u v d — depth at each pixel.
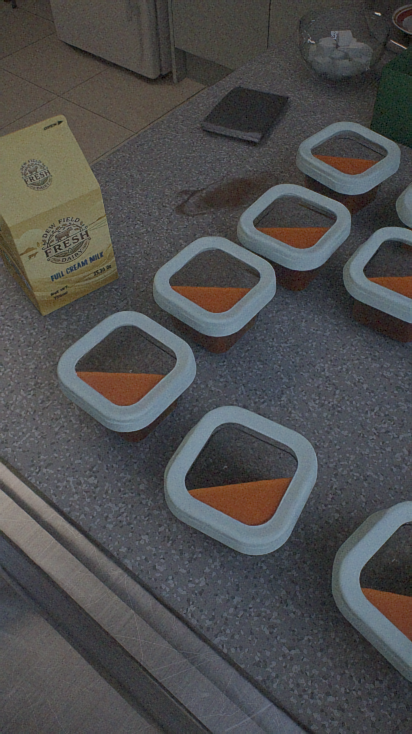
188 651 0.355
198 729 0.342
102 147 2.242
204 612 0.372
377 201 0.608
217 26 2.186
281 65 0.778
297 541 0.398
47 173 0.450
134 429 0.397
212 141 0.678
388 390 0.469
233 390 0.472
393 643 0.303
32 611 0.536
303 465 0.366
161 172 0.645
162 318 0.519
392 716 0.336
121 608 0.372
